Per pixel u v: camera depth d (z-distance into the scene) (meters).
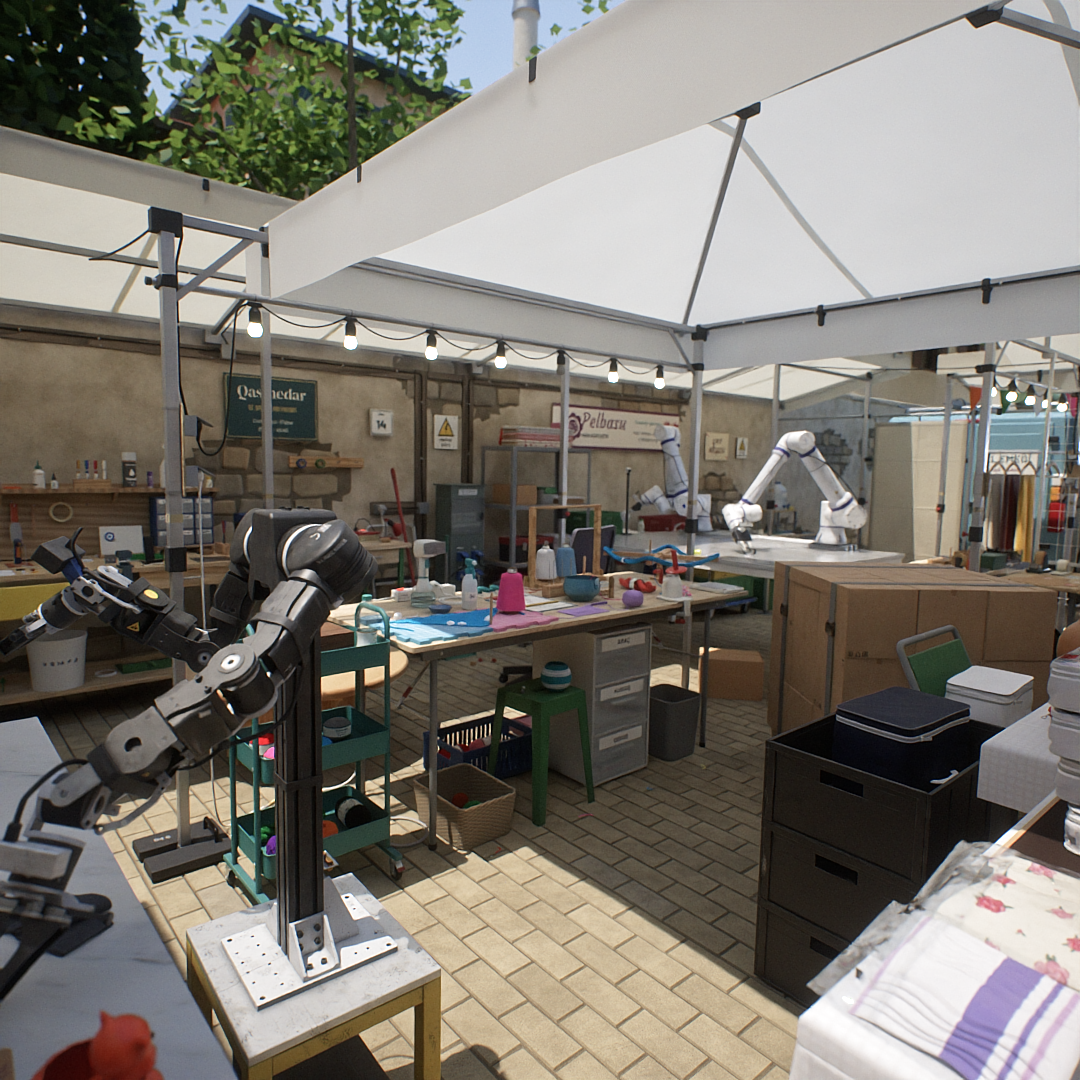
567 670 2.822
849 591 2.688
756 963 1.917
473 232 2.853
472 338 3.283
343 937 1.297
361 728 2.452
